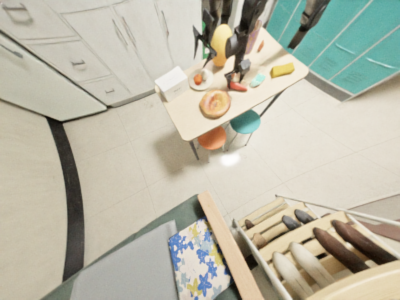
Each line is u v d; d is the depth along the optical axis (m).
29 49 1.125
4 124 1.257
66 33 1.101
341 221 0.667
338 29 1.305
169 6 1.193
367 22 1.209
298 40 0.731
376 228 0.902
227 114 0.666
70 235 1.132
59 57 1.177
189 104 0.711
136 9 1.126
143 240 0.743
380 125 1.336
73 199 1.250
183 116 0.686
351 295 0.430
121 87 1.471
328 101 1.464
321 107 1.449
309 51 1.473
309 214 0.861
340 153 1.272
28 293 0.943
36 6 1.014
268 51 0.779
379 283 0.438
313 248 0.650
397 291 0.436
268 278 0.784
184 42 1.411
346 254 0.610
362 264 0.592
